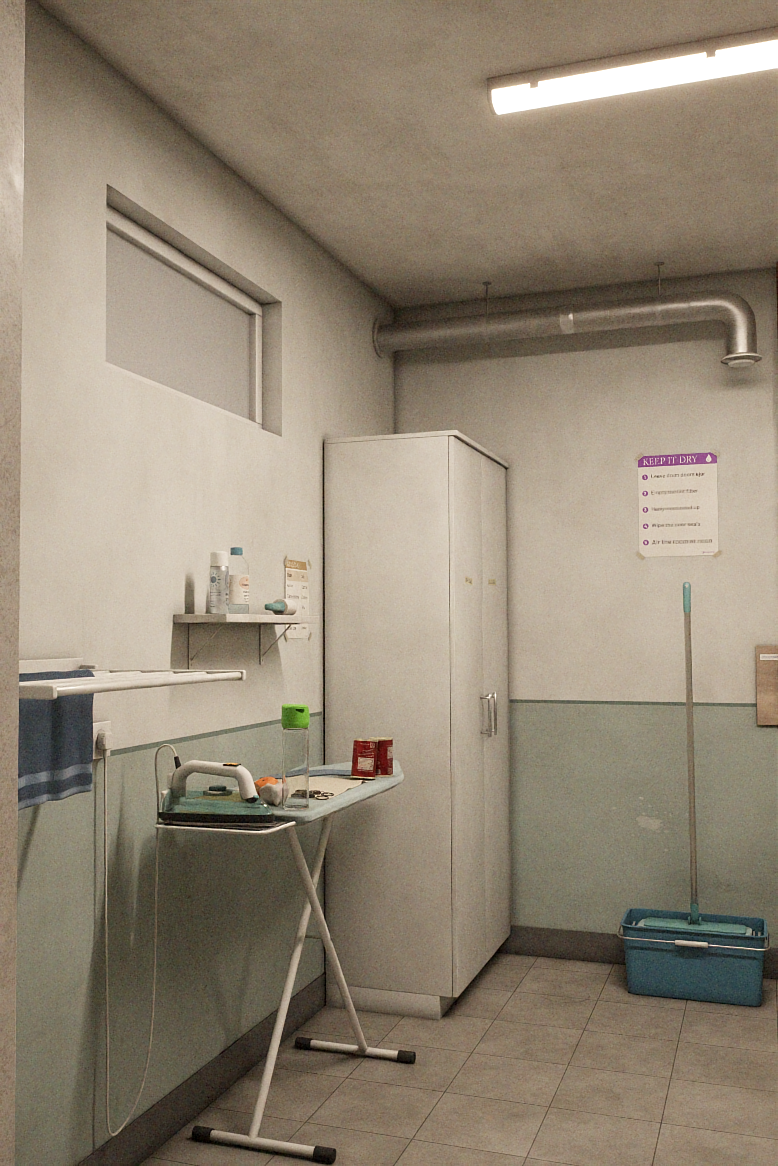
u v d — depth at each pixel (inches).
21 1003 88.62
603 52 101.67
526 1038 136.09
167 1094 109.68
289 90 108.52
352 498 149.52
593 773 168.56
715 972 148.41
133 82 106.79
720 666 162.87
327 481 150.87
